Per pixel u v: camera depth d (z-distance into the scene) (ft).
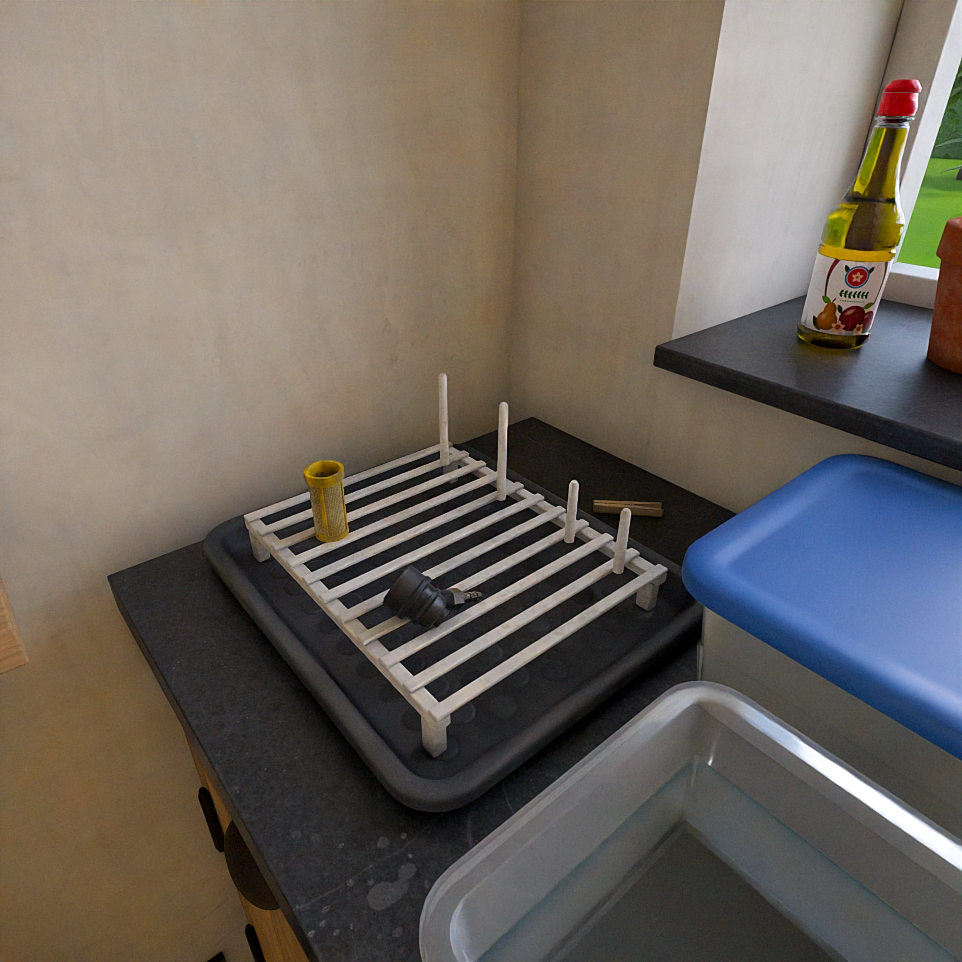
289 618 1.849
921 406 1.824
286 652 1.641
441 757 1.464
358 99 2.102
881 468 1.740
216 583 1.992
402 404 2.711
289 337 2.275
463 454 2.357
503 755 1.384
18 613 2.063
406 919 1.190
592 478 2.532
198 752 1.587
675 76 1.993
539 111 2.426
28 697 2.191
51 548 2.048
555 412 2.890
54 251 1.751
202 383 2.145
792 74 2.147
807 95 2.248
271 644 1.775
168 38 1.725
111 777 2.527
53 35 1.579
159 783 2.688
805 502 1.606
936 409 1.807
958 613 1.270
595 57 2.179
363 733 1.430
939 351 2.064
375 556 2.089
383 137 2.206
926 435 1.694
